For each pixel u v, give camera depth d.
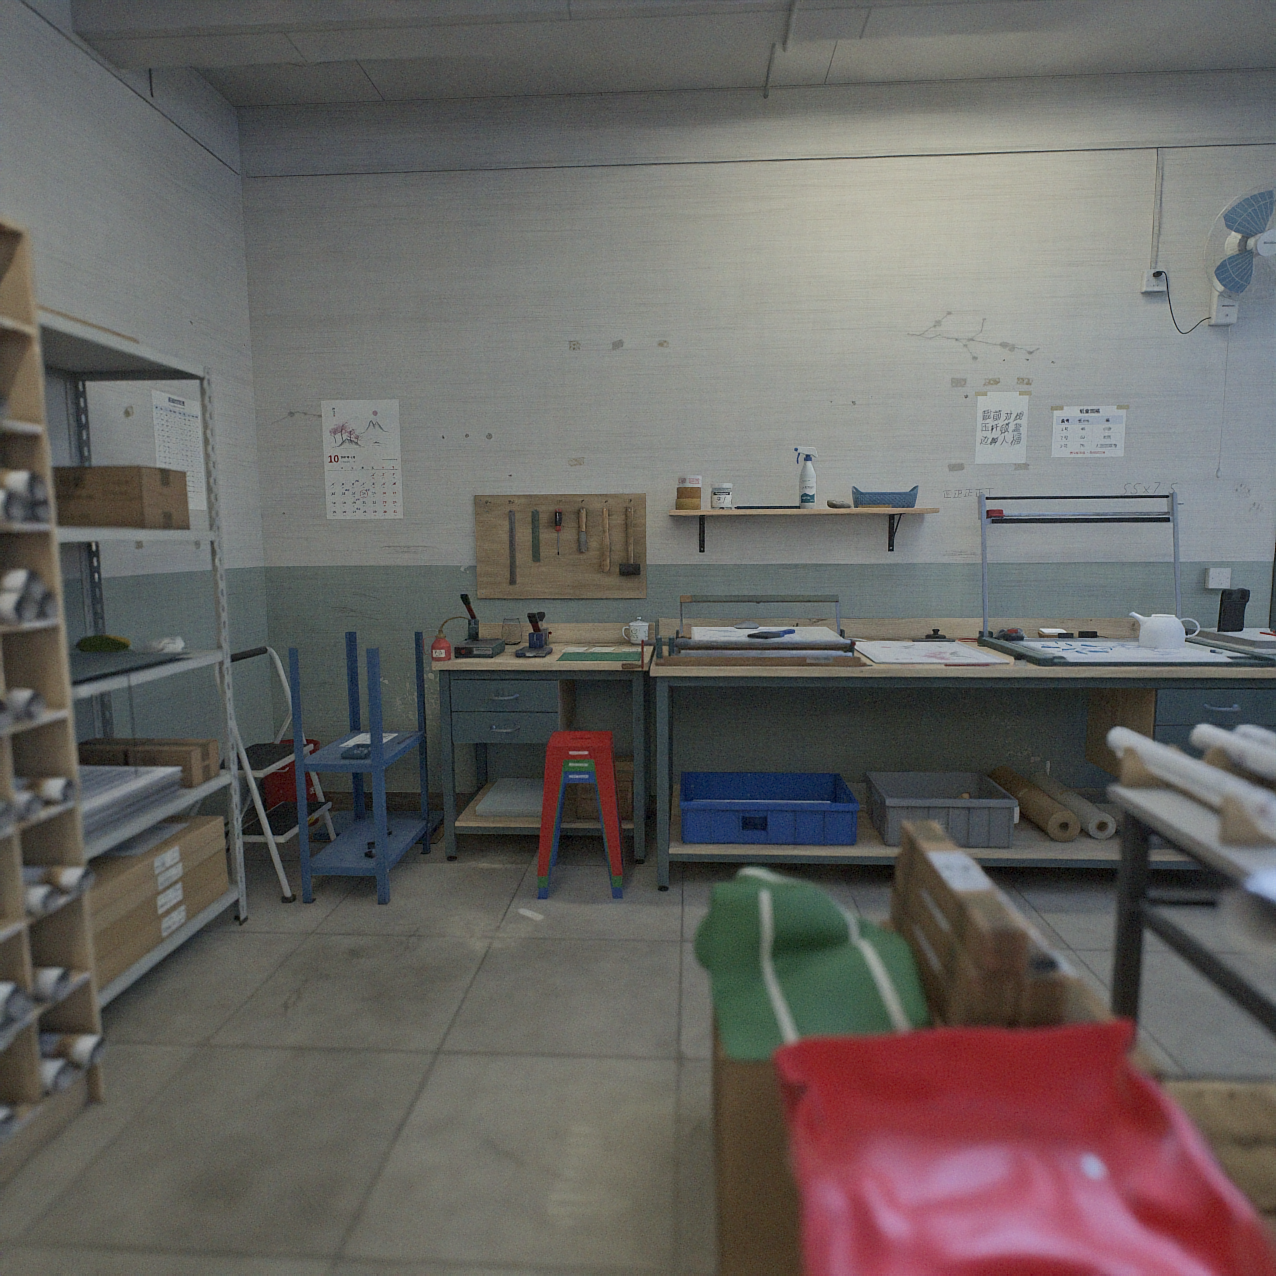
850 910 2.850
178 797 2.451
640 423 3.635
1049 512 3.482
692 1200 1.609
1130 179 3.409
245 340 3.647
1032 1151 1.139
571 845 3.469
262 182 3.608
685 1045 2.099
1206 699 2.824
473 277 3.604
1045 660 2.856
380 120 3.550
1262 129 3.359
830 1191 1.072
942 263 3.488
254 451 3.723
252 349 3.694
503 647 3.466
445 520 3.734
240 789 3.607
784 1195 1.395
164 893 2.390
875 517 3.625
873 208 3.478
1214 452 3.514
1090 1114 1.209
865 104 3.433
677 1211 1.583
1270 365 3.461
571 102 3.498
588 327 3.600
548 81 3.374
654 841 3.508
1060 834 3.027
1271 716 2.818
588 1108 1.870
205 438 2.620
